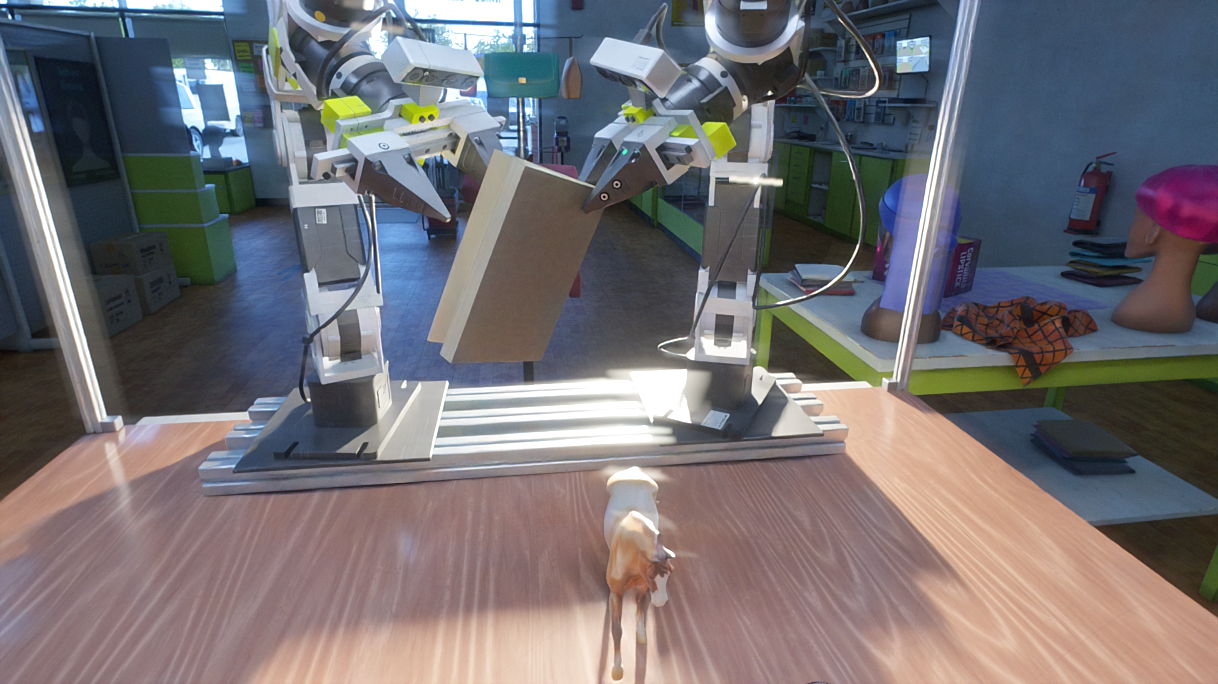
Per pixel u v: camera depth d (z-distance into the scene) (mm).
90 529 711
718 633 587
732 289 850
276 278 4744
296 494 780
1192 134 3454
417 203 505
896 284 1370
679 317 4043
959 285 1769
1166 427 2749
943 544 712
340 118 491
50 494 772
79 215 3778
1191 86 3450
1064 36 4218
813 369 3285
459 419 885
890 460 878
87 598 614
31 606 603
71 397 2842
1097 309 1675
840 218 6325
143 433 913
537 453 820
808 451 882
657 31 542
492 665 549
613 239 6289
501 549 691
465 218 7251
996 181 4852
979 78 4987
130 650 558
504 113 8031
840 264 5462
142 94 4109
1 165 3204
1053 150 4336
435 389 961
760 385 971
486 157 564
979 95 4994
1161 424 2774
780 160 7665
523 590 634
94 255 3809
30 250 3387
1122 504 1714
